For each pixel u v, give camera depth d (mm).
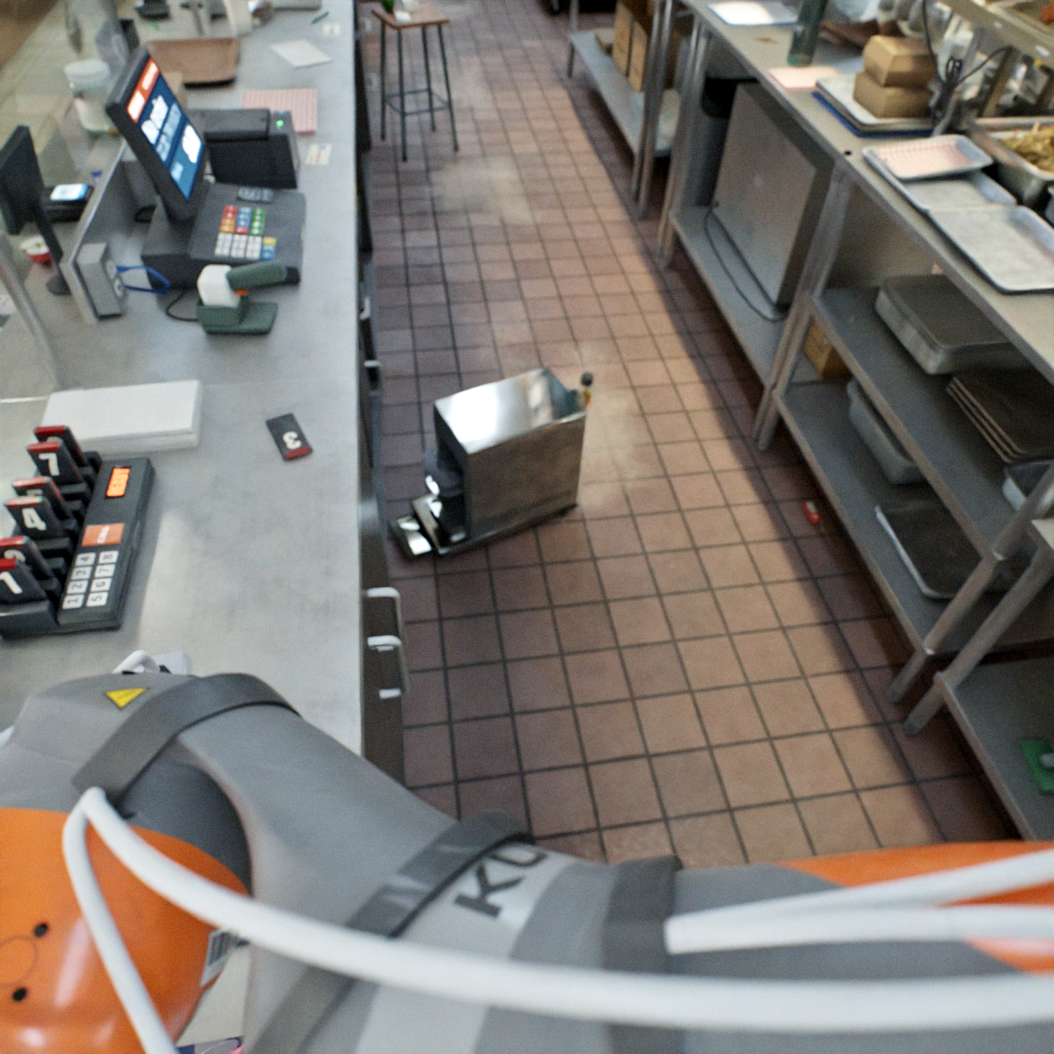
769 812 1830
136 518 1125
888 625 2203
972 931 190
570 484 2344
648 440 2699
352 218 1812
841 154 1948
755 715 1999
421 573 2276
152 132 1437
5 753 319
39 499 1016
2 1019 259
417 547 2317
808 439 2347
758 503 2511
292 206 1753
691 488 2548
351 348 1472
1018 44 1622
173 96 1585
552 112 4651
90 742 308
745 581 2294
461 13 5900
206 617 1053
